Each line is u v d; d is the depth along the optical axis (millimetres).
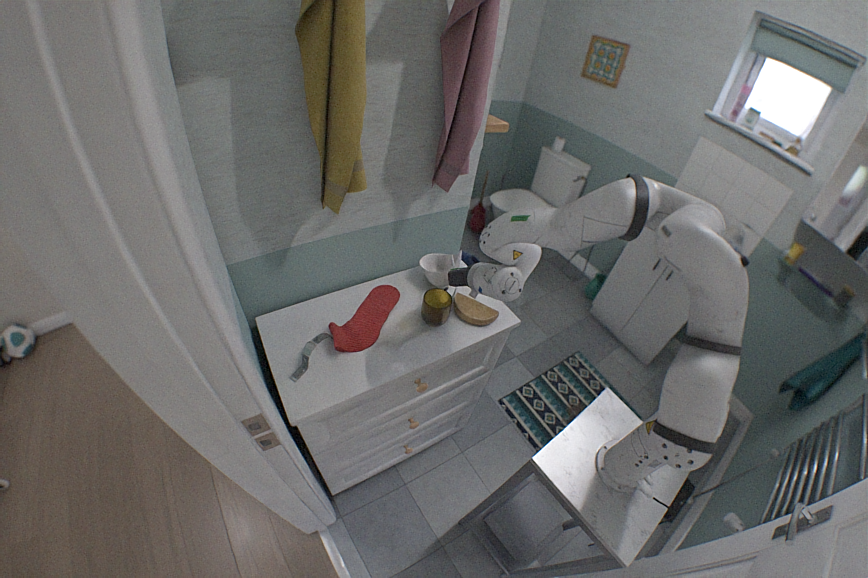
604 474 632
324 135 603
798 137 1073
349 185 737
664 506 588
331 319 889
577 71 1990
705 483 1396
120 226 210
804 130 1039
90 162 169
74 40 118
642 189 436
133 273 229
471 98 682
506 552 1062
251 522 1147
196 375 339
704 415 360
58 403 1283
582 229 509
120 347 272
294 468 663
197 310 302
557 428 1594
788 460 816
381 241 953
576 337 2064
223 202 633
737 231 1480
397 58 615
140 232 223
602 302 2068
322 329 862
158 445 1283
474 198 3020
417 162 831
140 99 172
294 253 821
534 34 2093
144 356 296
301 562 1076
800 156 1150
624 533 551
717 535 923
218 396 397
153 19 280
